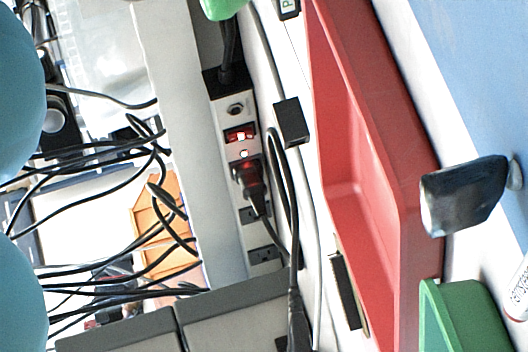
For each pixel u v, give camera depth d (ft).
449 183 1.242
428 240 1.716
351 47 1.733
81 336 4.639
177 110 4.219
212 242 4.955
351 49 1.731
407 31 1.603
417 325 1.943
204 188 4.635
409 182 1.629
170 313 4.620
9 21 0.410
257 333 4.534
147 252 6.529
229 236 4.948
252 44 3.655
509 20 1.140
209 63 4.757
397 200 1.614
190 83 4.117
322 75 2.040
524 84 1.154
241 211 4.564
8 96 0.399
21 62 0.404
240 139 4.181
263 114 3.972
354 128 2.174
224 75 3.981
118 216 21.455
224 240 4.964
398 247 1.685
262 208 4.247
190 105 4.213
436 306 1.544
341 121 2.162
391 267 2.243
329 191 2.342
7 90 0.399
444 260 1.806
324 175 2.303
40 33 6.435
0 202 21.981
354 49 1.731
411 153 1.649
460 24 1.313
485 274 1.573
